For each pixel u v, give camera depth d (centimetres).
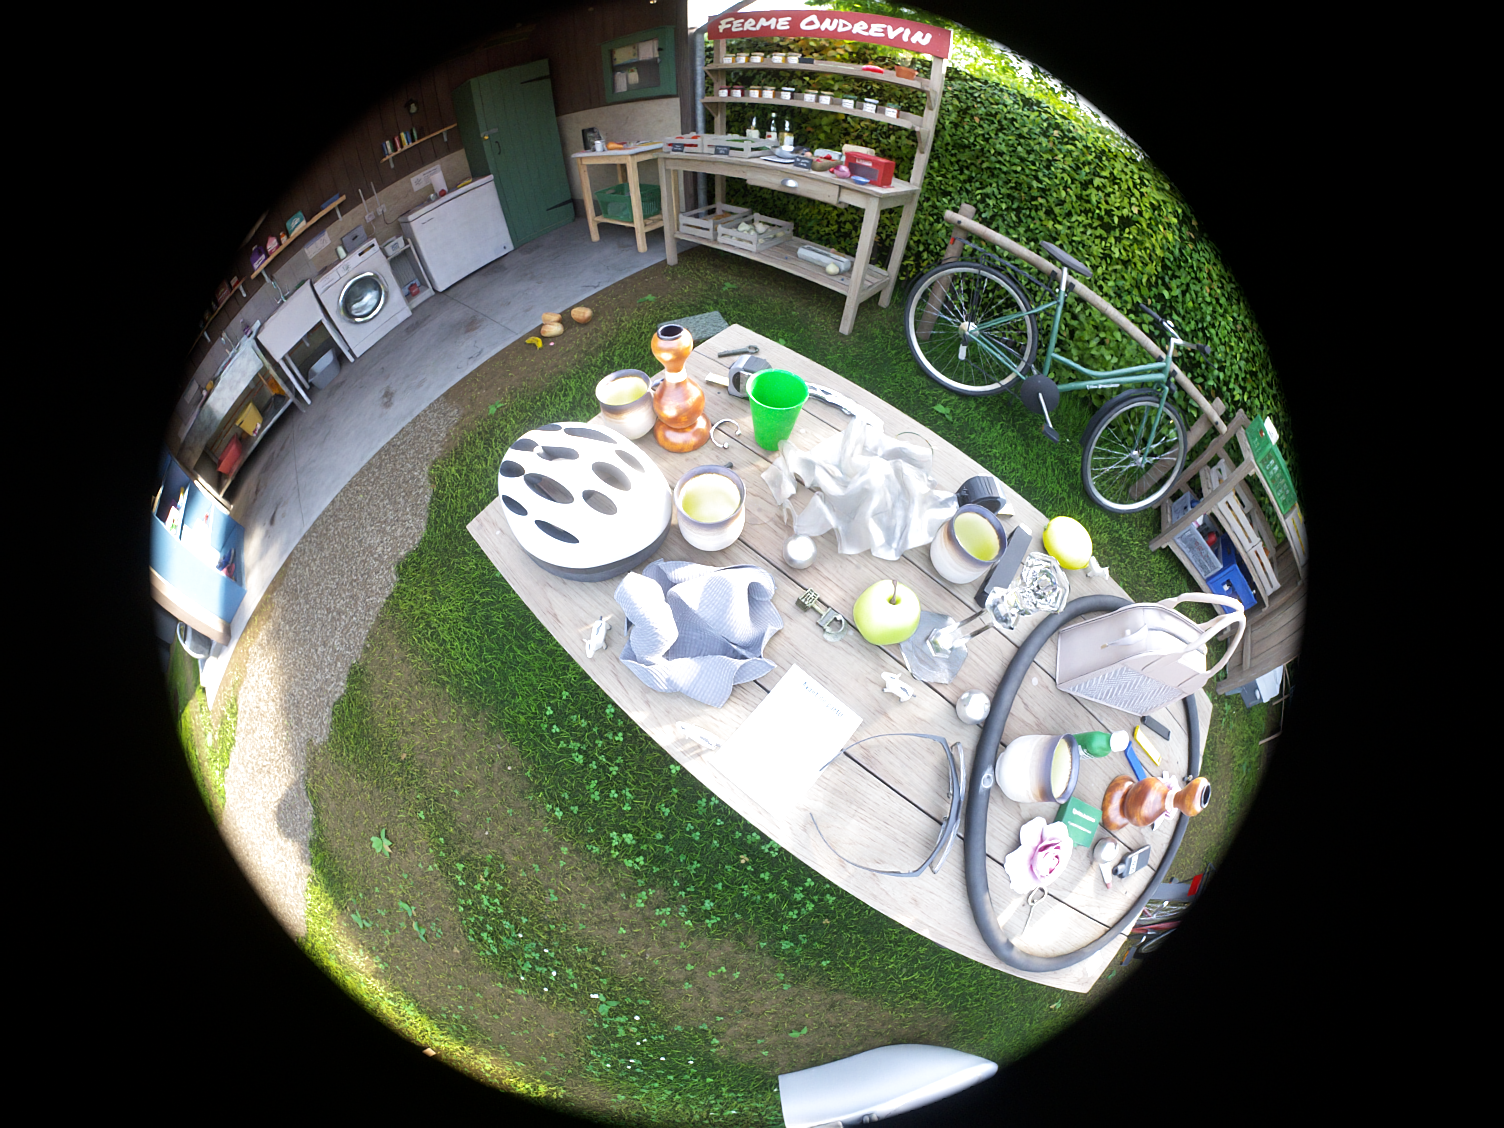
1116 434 164.3
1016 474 154.2
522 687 116.0
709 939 83.4
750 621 46.2
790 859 94.2
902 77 79.3
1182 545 123.6
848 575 50.3
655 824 99.6
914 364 185.9
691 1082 51.0
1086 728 39.8
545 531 42.5
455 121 143.3
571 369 181.6
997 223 138.7
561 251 256.2
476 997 61.7
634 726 112.3
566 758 107.2
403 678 114.5
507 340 196.5
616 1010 68.4
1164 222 55.8
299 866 67.2
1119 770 36.1
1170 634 28.4
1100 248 101.6
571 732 110.7
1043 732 40.3
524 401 172.4
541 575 50.0
